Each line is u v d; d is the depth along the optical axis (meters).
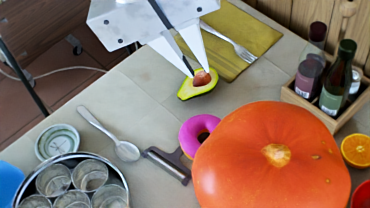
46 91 2.054
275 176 0.688
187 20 0.507
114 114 1.021
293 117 0.738
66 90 2.046
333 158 0.712
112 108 1.031
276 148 0.704
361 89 0.976
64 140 0.985
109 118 1.016
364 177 0.881
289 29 1.195
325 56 0.999
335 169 0.696
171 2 0.490
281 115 0.739
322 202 0.670
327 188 0.677
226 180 0.688
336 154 0.732
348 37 1.042
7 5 1.190
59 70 2.110
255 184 0.680
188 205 0.885
